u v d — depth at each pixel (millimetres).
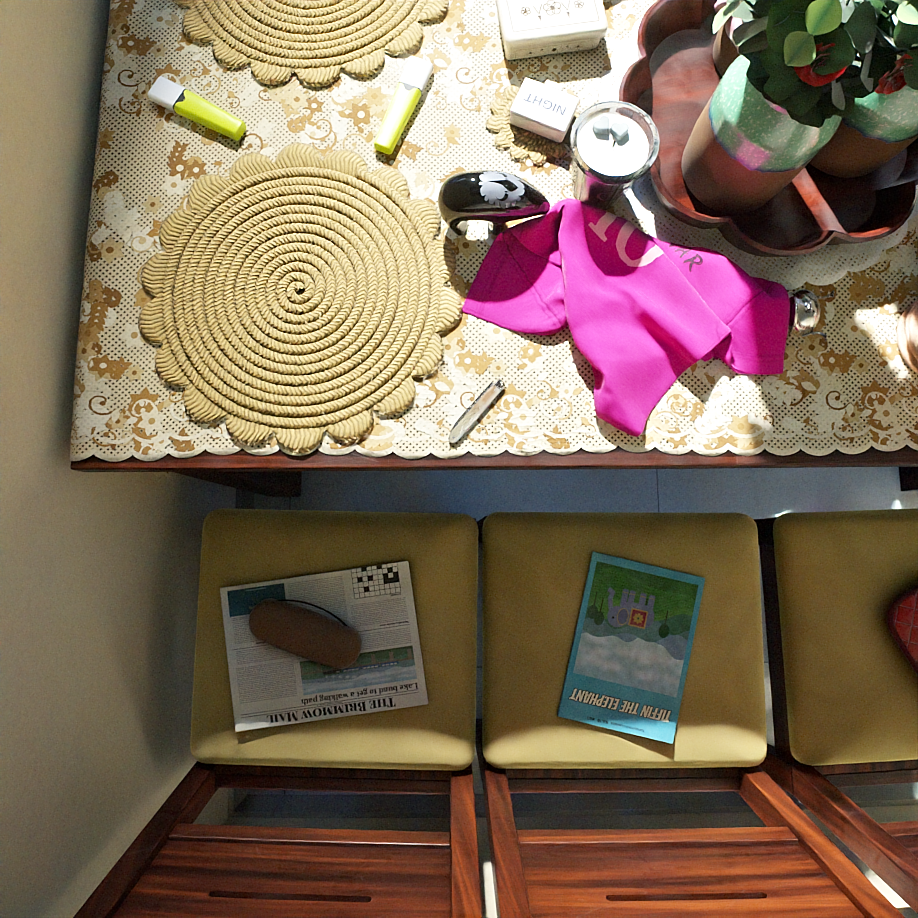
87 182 799
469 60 791
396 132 761
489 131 778
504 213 699
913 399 735
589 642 949
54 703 723
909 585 966
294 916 679
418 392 733
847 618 961
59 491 742
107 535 848
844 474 1484
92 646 806
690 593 959
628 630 951
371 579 956
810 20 485
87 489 801
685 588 960
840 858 757
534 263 752
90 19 797
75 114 770
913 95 631
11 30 647
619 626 952
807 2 499
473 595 991
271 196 757
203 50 791
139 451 722
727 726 941
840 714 946
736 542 986
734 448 726
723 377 738
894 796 1316
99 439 721
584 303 716
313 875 749
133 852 758
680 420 730
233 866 760
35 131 693
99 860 805
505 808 874
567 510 1470
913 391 737
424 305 738
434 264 744
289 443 715
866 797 1317
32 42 682
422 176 769
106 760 832
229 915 677
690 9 765
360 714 938
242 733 937
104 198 759
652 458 725
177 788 907
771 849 799
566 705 936
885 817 1243
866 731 942
